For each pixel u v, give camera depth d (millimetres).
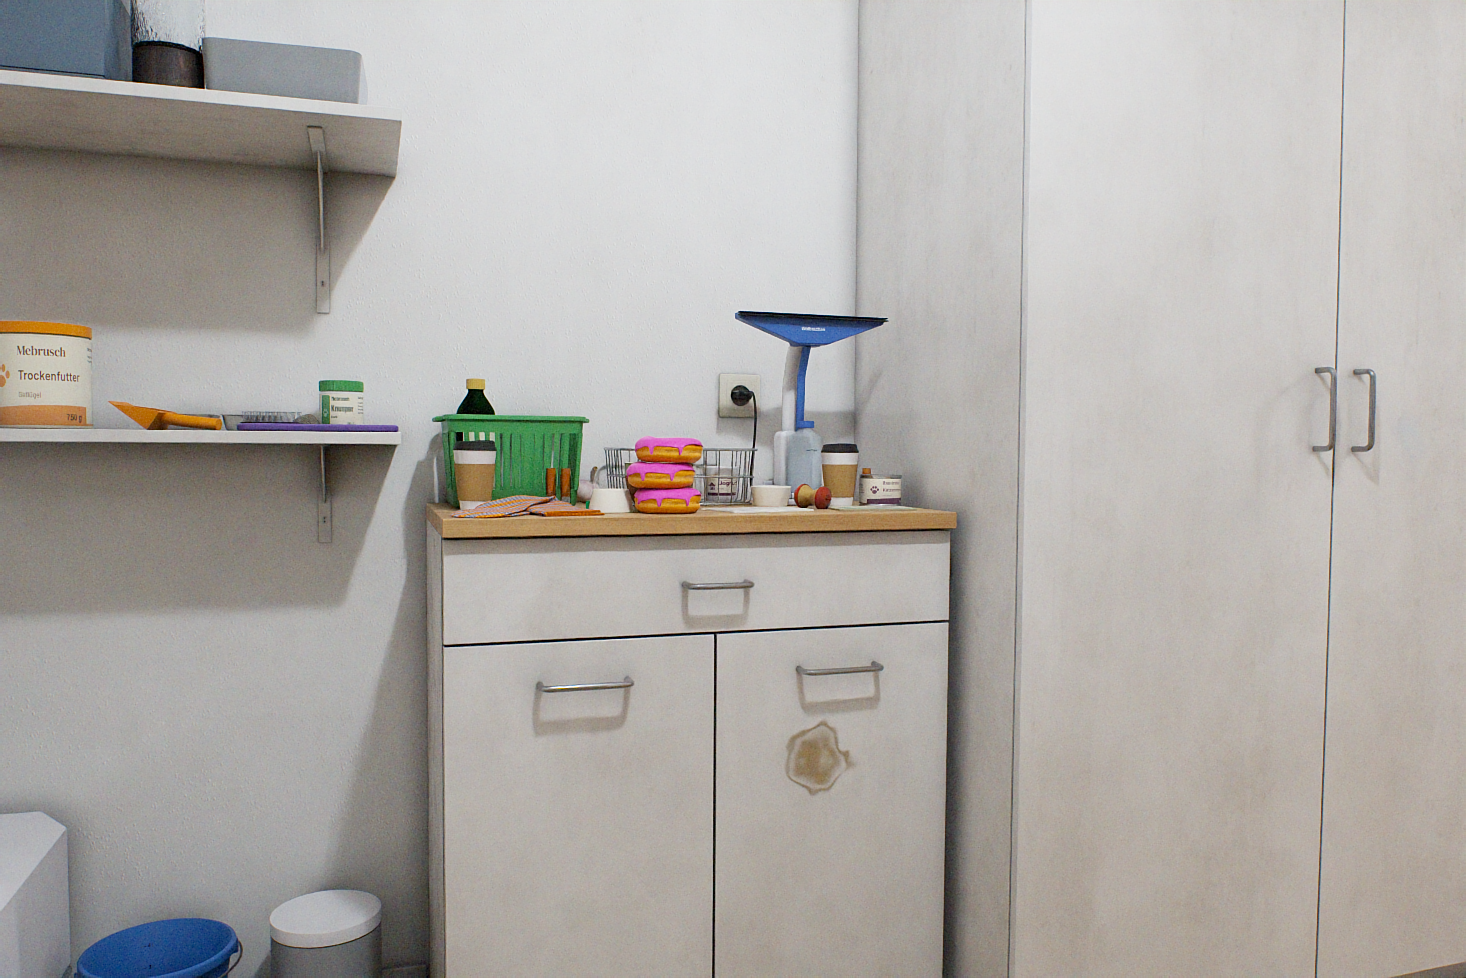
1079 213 1610
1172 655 1699
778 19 2071
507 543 1524
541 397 1957
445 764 1509
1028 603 1610
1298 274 1748
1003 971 1655
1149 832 1699
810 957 1702
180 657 1785
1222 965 1758
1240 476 1727
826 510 1756
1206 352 1695
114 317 1733
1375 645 1835
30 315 1695
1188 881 1728
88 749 1747
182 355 1767
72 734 1739
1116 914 1686
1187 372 1685
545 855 1560
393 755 1901
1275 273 1733
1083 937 1668
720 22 2035
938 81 1826
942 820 1768
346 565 1863
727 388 2058
